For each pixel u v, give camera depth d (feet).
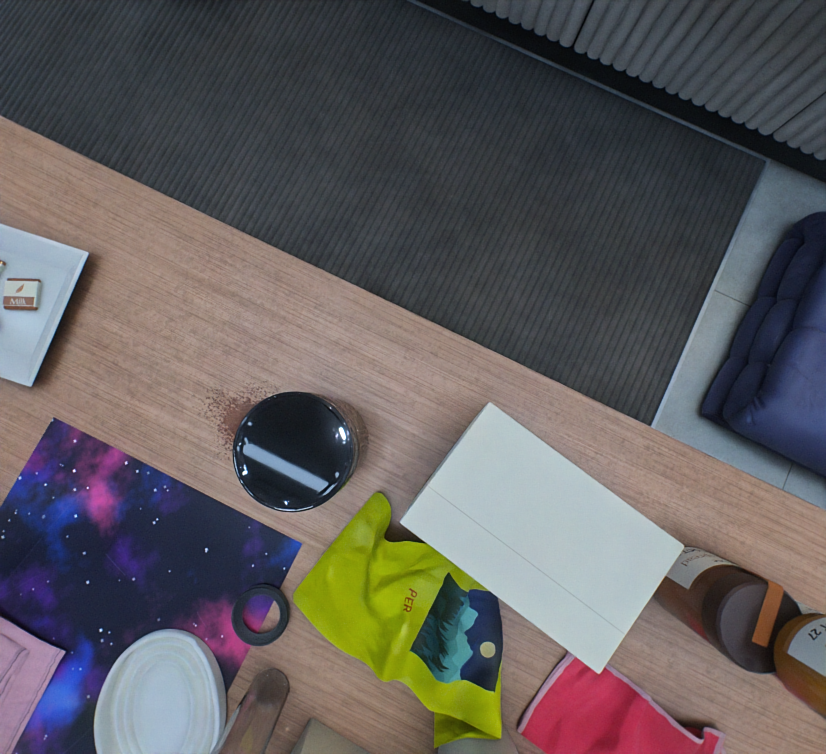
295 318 1.348
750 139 4.161
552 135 4.245
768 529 1.300
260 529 1.277
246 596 1.235
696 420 3.966
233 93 4.246
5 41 4.273
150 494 1.283
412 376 1.334
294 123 4.221
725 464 1.320
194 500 1.283
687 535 1.295
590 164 4.218
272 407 0.899
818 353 3.195
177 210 1.381
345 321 1.350
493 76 4.304
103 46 4.279
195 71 4.265
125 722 1.192
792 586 1.283
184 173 4.150
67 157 1.394
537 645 1.255
